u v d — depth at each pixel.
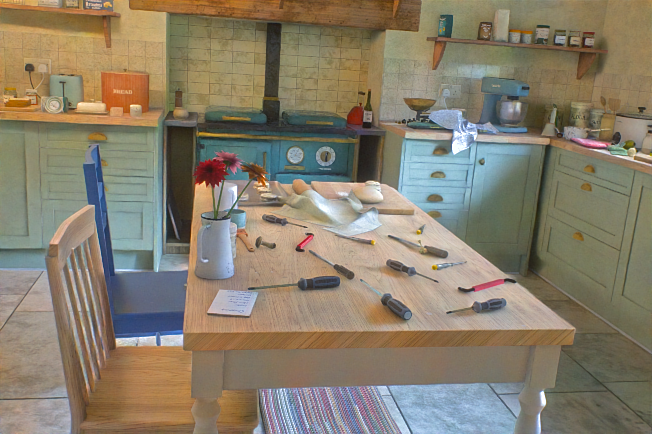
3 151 3.498
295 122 4.115
